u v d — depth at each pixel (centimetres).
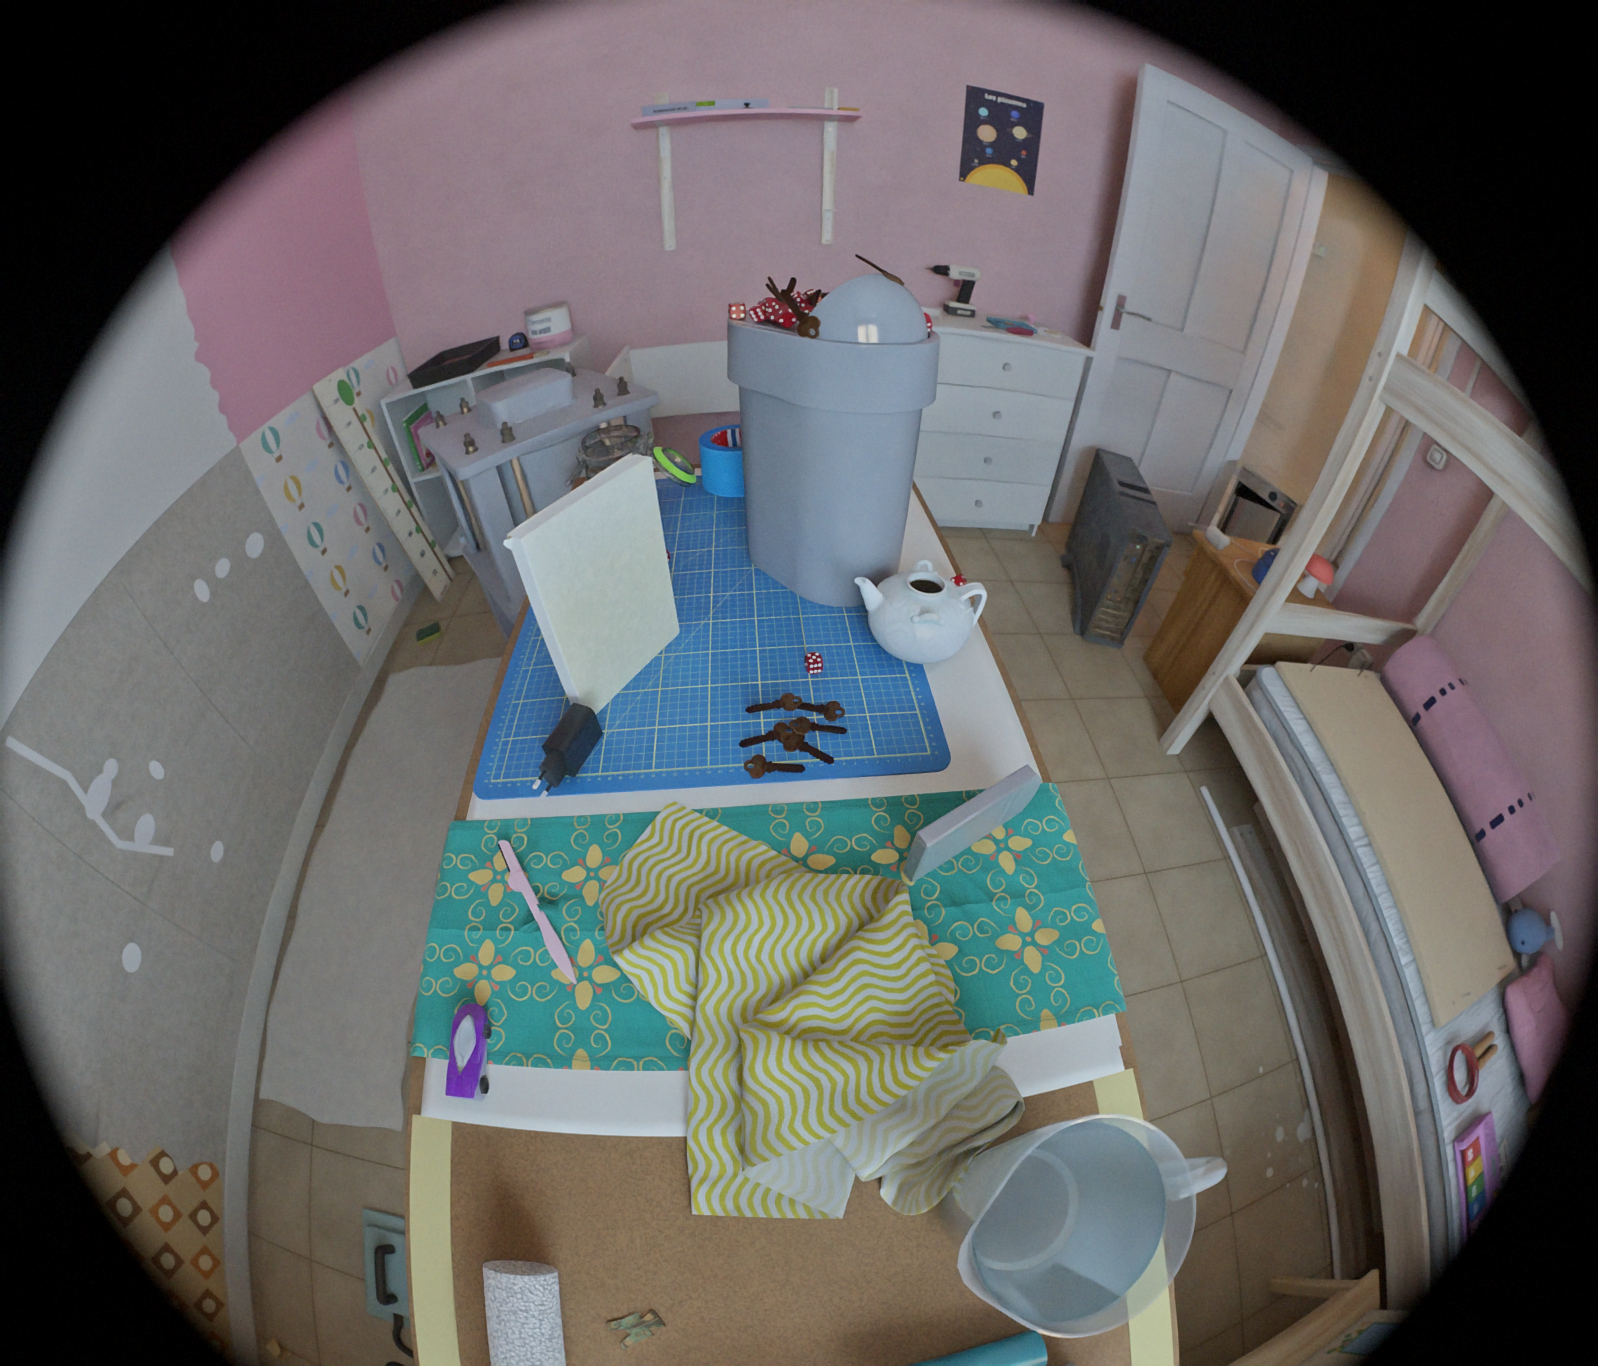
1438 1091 53.7
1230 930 120.9
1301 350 205.2
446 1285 25.2
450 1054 34.4
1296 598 122.9
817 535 57.4
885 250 155.3
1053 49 76.5
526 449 90.5
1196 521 233.7
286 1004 105.1
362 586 161.6
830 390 43.2
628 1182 31.8
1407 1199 48.8
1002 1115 32.1
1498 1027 56.4
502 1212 29.5
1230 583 129.7
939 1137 33.4
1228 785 147.6
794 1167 32.2
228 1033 87.6
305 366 108.4
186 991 77.5
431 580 189.7
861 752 52.5
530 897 43.2
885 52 87.5
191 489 78.5
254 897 107.6
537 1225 29.3
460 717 160.7
